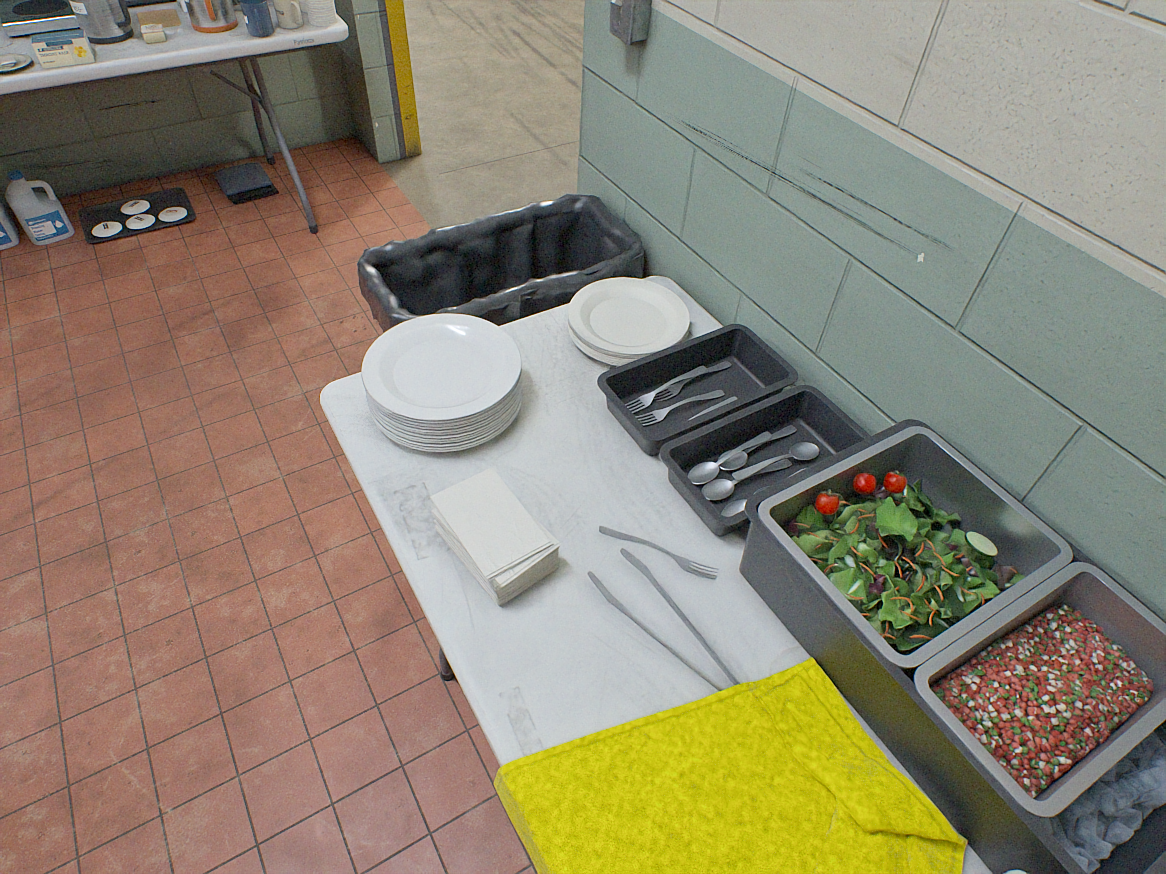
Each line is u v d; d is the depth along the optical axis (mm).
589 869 806
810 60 1085
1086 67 781
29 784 1526
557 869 807
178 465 2109
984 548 981
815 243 1205
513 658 972
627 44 1448
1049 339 922
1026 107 848
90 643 1738
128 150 3044
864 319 1172
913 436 1069
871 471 1029
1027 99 844
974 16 862
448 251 1618
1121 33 744
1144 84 742
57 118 2849
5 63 2099
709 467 1196
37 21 2265
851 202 1112
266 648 1747
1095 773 751
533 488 1166
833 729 913
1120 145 780
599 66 1558
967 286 994
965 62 890
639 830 835
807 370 1332
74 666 1699
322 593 1852
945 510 1080
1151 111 745
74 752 1572
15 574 1852
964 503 1047
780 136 1188
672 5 1298
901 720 859
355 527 1990
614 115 1574
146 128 3025
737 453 1222
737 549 1104
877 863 810
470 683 947
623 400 1305
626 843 825
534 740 902
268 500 2039
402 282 1593
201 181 3158
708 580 1065
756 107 1211
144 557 1901
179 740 1598
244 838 1475
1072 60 790
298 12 2356
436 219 3034
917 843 828
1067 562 926
